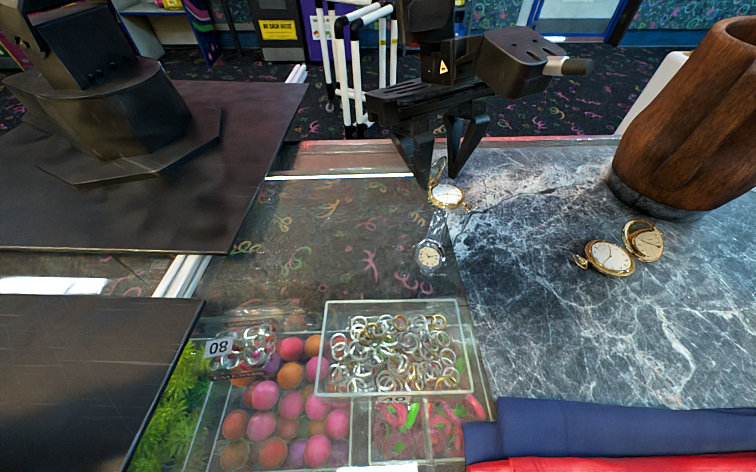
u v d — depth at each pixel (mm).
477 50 220
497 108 2595
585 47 3740
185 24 3181
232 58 3241
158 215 304
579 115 2529
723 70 255
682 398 221
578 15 3640
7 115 2396
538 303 272
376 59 3356
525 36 208
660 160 306
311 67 3170
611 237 327
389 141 451
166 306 237
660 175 297
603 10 3616
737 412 202
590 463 169
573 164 418
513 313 265
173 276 264
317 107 2561
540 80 204
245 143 395
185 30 3221
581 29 3753
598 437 185
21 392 194
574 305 271
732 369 235
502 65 197
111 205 313
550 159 425
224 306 1302
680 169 276
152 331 223
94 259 1461
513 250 313
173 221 299
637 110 1462
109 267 1430
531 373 231
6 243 277
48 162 347
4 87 2741
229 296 1335
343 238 1573
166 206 313
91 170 338
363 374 344
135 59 365
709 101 267
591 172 406
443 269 1449
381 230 1615
